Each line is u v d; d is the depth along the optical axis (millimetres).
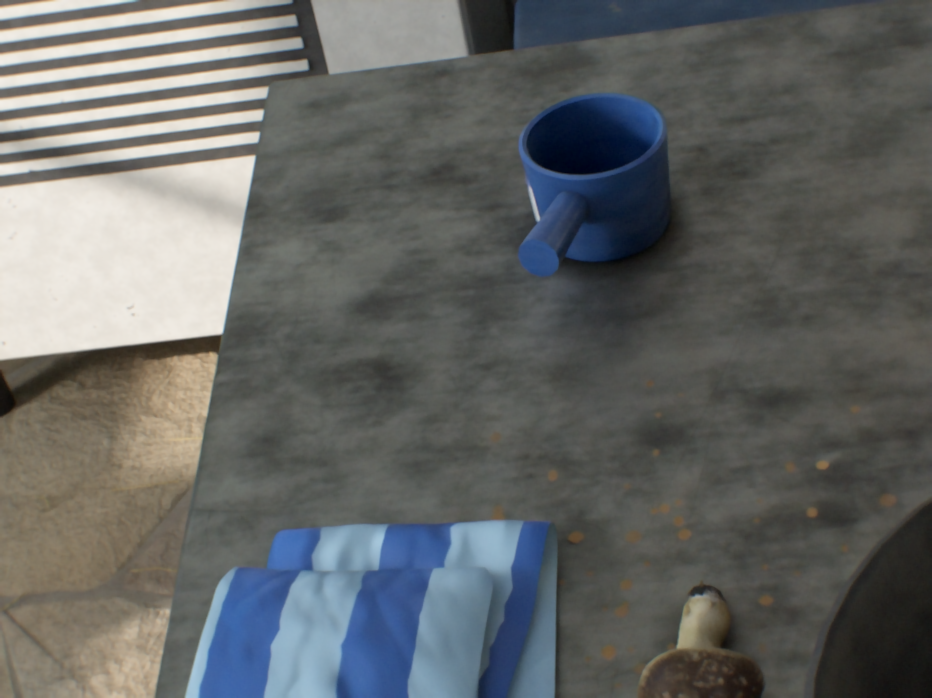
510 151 942
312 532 751
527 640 714
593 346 830
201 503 799
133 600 1933
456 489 781
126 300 2010
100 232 1960
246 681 693
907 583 611
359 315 870
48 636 1916
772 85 946
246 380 851
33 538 2018
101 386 2178
